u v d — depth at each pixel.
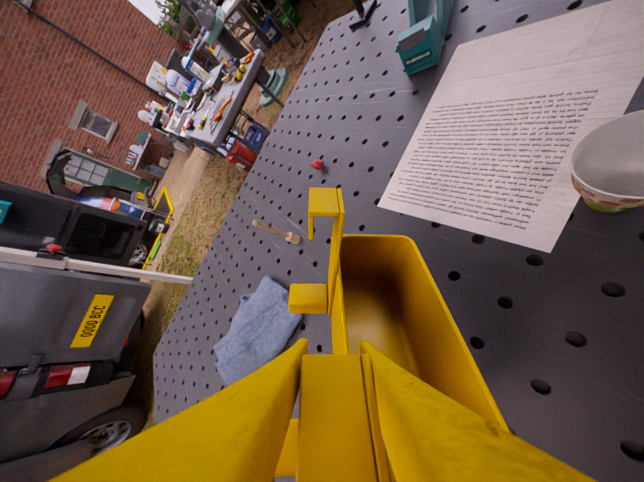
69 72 5.438
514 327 0.208
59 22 5.077
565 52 0.248
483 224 0.249
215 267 0.681
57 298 1.517
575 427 0.169
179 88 2.364
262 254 0.530
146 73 6.242
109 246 2.847
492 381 0.206
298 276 0.423
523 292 0.211
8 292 1.368
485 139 0.276
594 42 0.234
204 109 1.530
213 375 0.509
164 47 6.253
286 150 0.611
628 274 0.174
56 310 1.542
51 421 1.712
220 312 0.577
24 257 0.664
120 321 1.817
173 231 4.052
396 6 0.482
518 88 0.269
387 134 0.385
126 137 6.516
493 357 0.211
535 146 0.240
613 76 0.216
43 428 1.698
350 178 0.412
